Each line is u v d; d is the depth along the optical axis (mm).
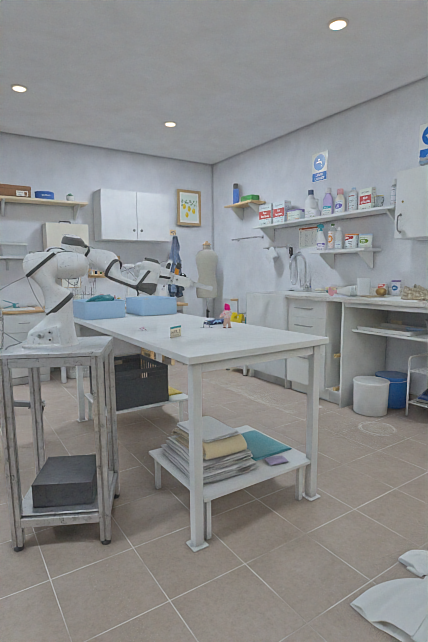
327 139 3904
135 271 2044
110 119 3886
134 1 2183
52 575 1483
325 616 1292
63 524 1620
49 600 1366
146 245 5179
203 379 4226
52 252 1648
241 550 1613
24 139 4299
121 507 1921
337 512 1860
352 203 3543
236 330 2149
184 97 3417
